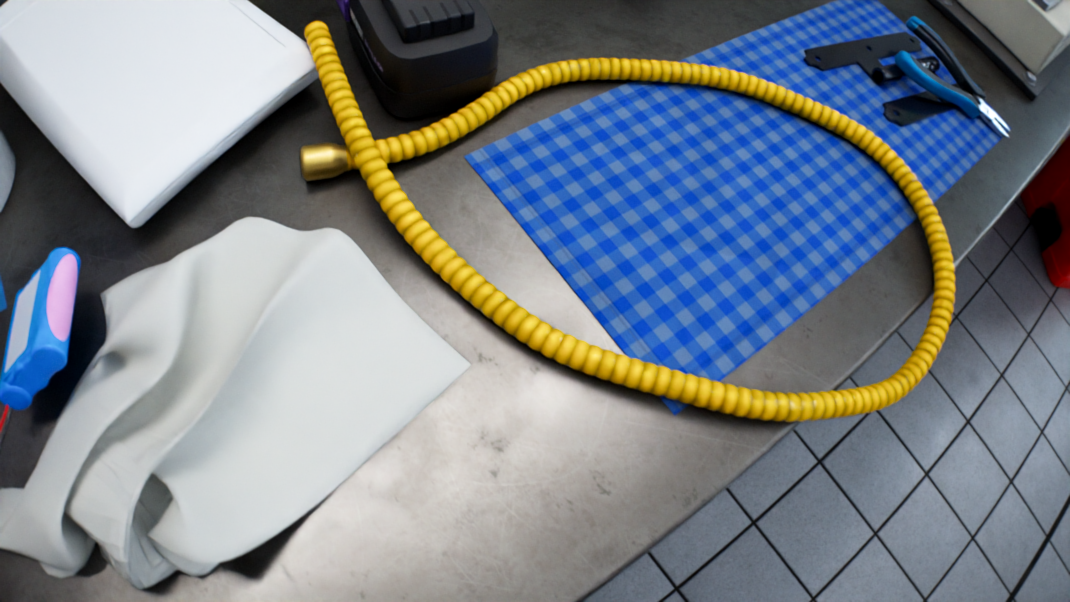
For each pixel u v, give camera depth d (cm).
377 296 33.3
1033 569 118.4
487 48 36.8
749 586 114.0
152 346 28.0
